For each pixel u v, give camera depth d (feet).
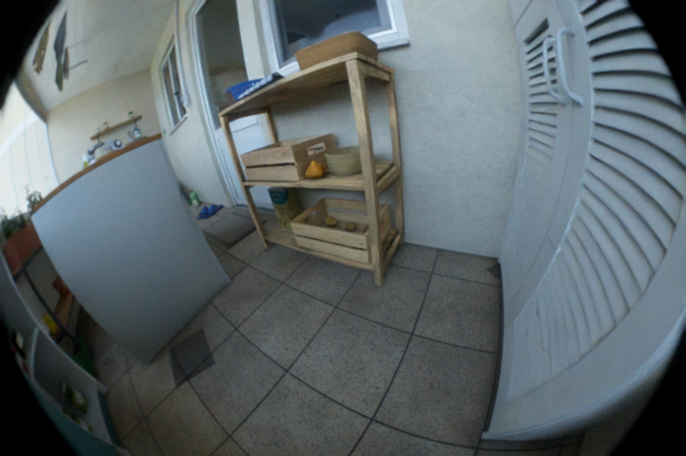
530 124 1.265
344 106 2.579
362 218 3.302
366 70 1.471
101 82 3.420
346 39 1.354
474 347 1.495
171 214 2.035
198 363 1.643
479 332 1.617
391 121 2.250
